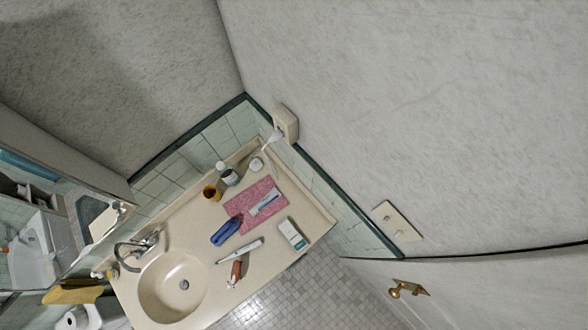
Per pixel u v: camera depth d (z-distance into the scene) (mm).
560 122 114
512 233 215
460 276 345
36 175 306
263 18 384
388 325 1469
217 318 848
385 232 593
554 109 114
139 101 537
